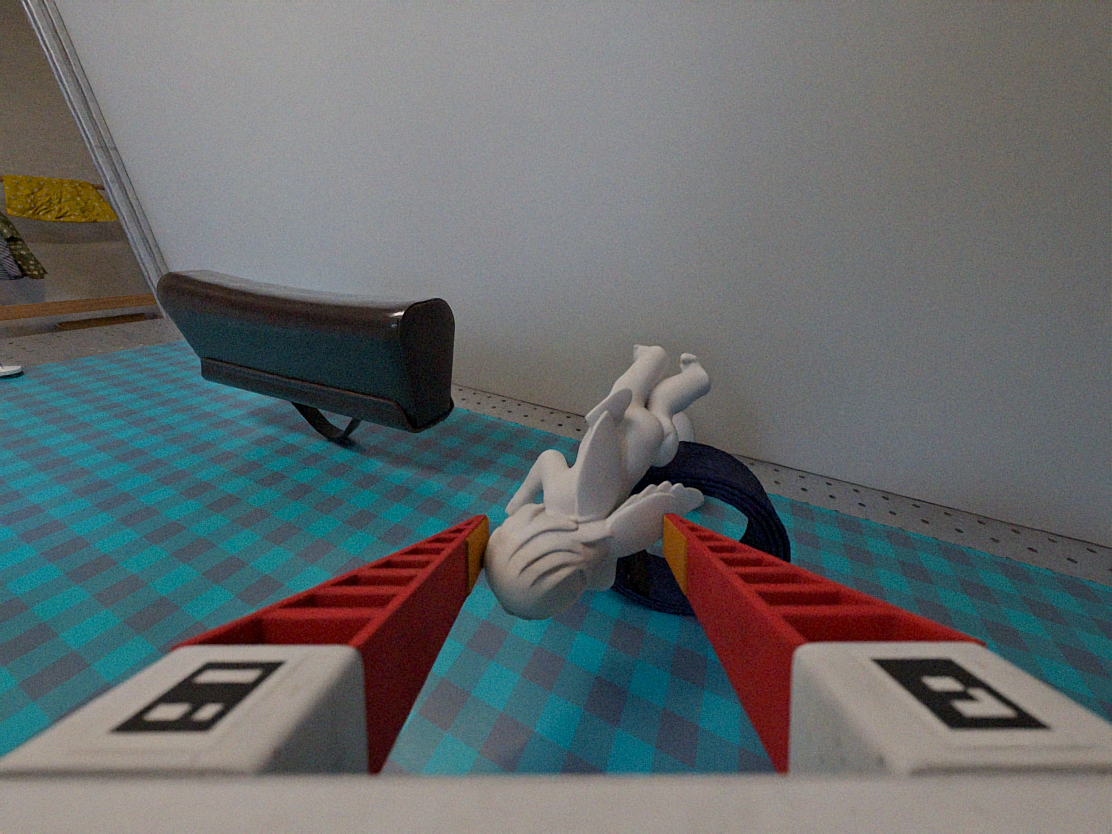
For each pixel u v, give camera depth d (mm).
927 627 71
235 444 390
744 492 194
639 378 178
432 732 181
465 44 372
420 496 334
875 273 317
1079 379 293
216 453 374
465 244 463
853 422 370
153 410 442
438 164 435
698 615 117
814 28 274
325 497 326
